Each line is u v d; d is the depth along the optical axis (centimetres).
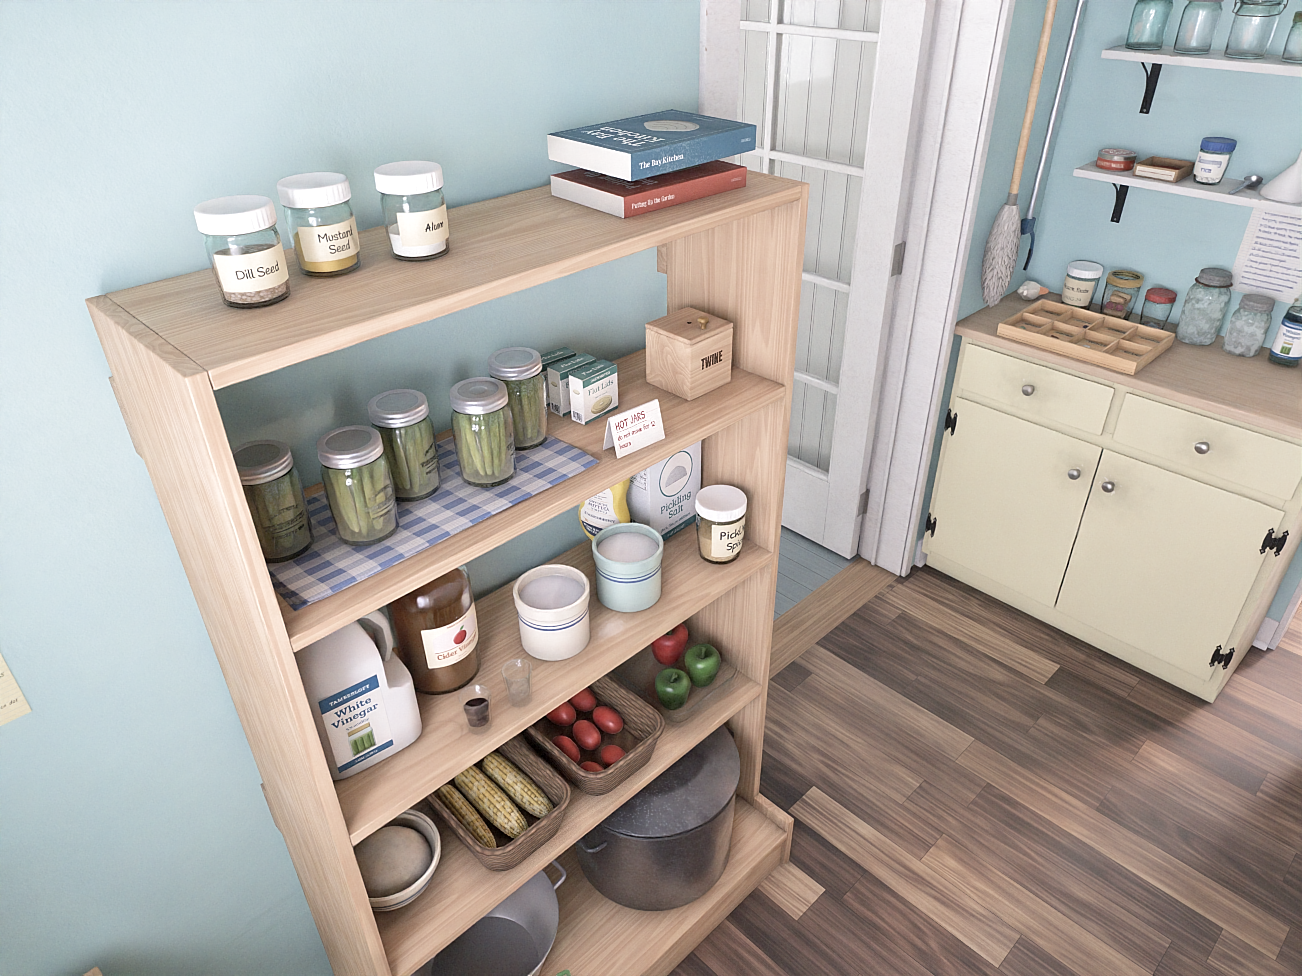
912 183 238.0
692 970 187.0
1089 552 248.4
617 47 135.3
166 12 93.6
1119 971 185.7
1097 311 256.3
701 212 120.0
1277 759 230.6
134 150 96.4
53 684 112.5
